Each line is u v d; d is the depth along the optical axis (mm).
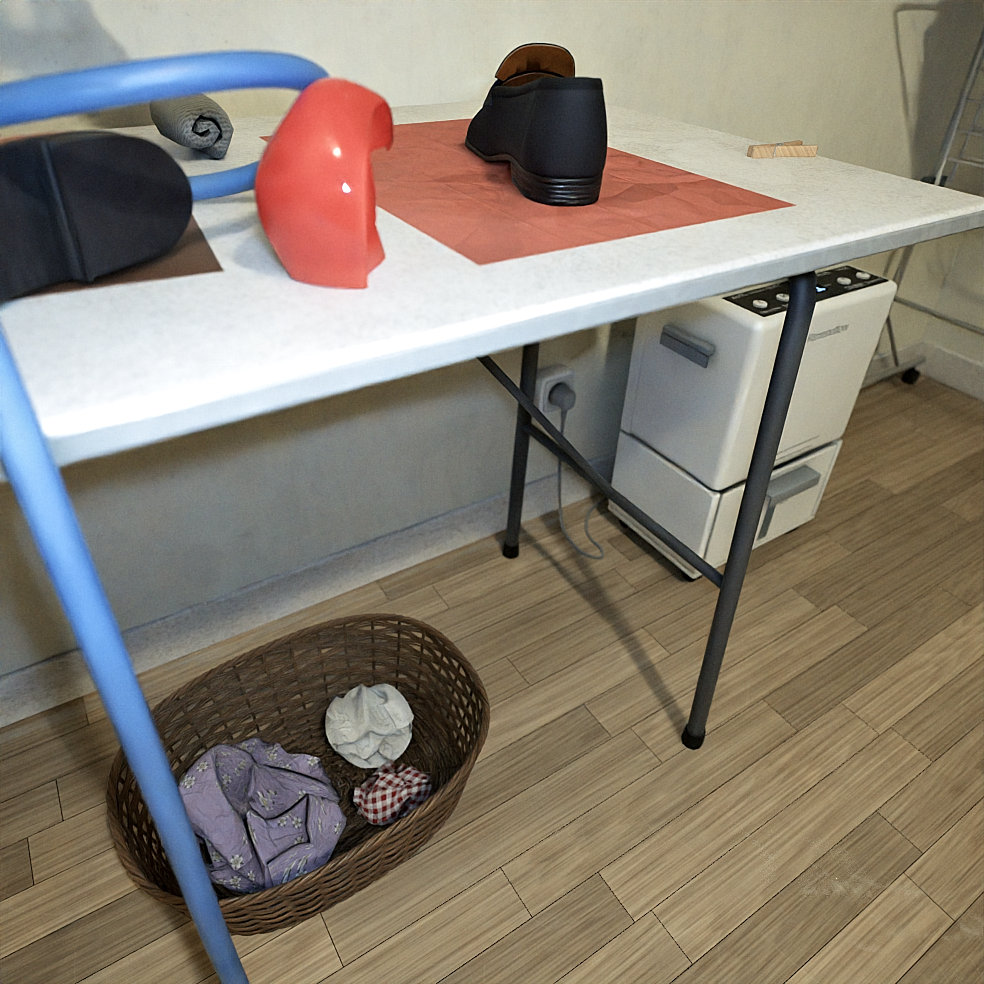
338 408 1085
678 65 1096
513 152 576
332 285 398
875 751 1053
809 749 1053
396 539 1281
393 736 1025
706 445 1150
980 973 820
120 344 338
